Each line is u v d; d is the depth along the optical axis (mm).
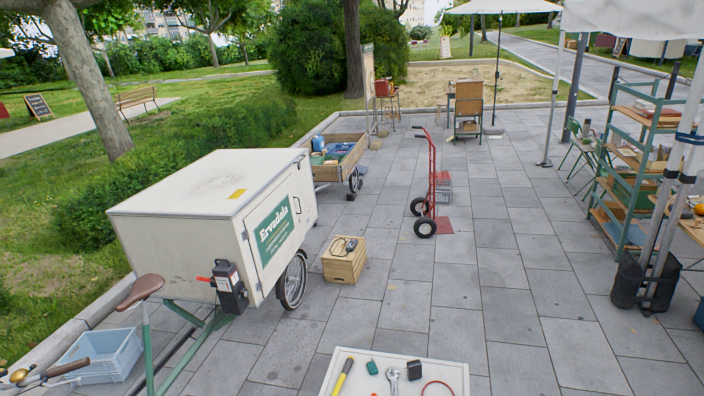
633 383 2140
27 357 2643
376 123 7411
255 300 2223
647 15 2521
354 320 2826
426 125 7981
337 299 3067
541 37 27532
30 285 3487
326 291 3176
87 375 2465
